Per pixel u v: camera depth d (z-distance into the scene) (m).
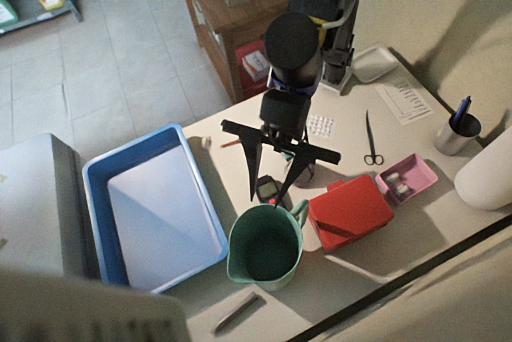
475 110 0.755
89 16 2.485
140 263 0.672
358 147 0.763
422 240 0.642
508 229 0.596
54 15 2.534
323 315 0.593
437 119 0.780
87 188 0.714
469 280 0.310
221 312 0.613
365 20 1.019
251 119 0.836
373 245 0.647
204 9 1.122
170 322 0.177
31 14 2.323
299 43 0.302
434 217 0.663
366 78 0.864
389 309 0.414
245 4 1.113
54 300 0.097
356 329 0.401
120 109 1.970
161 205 0.734
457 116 0.677
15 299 0.083
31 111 2.036
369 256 0.637
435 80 0.837
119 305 0.135
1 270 0.084
